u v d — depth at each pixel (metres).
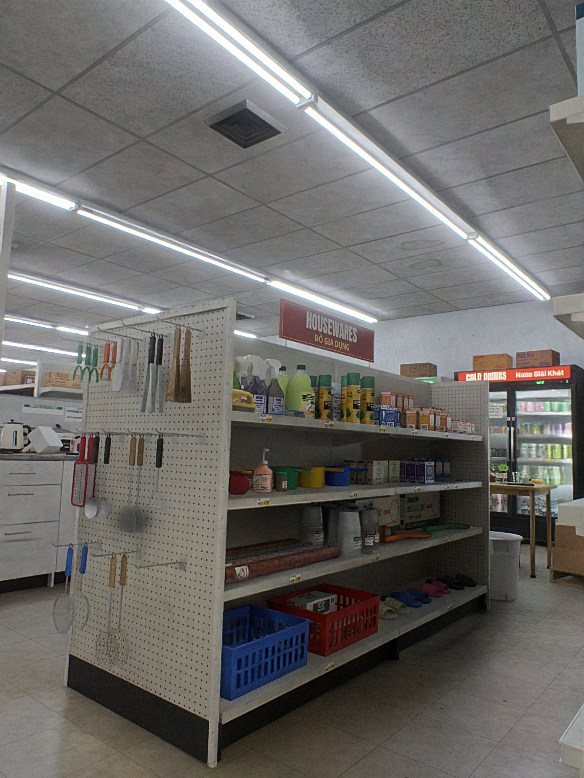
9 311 8.880
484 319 7.708
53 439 3.963
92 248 5.875
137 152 3.906
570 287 6.702
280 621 2.300
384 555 2.667
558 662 2.711
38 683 2.295
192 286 7.173
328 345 3.078
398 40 2.759
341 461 3.091
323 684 2.278
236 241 5.550
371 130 3.550
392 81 3.069
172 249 5.831
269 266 6.286
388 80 3.062
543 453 6.271
